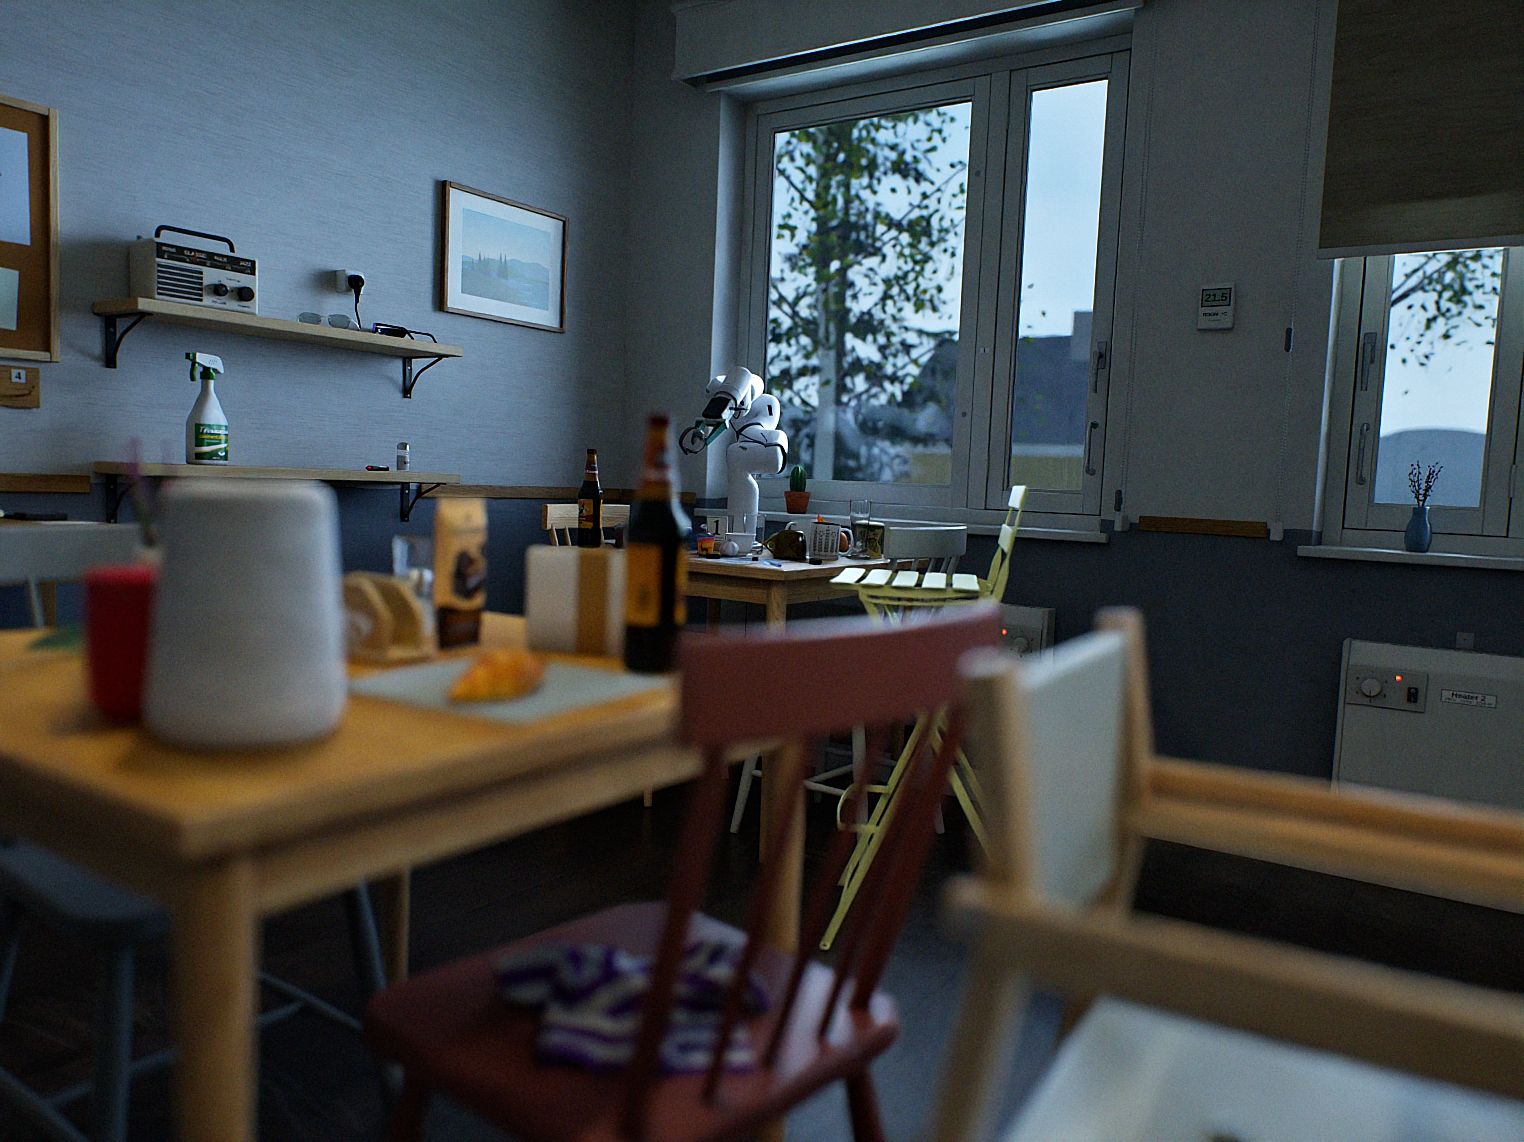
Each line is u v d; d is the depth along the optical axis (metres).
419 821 0.865
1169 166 3.055
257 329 2.808
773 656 0.761
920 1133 1.663
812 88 3.819
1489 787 2.620
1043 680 0.653
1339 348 2.978
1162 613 3.116
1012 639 3.257
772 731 0.766
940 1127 0.601
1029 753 0.640
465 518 1.306
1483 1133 0.730
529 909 2.447
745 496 3.447
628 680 1.158
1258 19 2.916
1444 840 2.760
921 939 2.374
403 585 1.241
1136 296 3.119
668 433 1.184
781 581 2.731
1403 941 2.473
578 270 3.935
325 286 3.123
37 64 2.491
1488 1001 2.190
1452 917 2.631
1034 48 3.393
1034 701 0.640
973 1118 0.593
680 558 1.185
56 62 2.522
